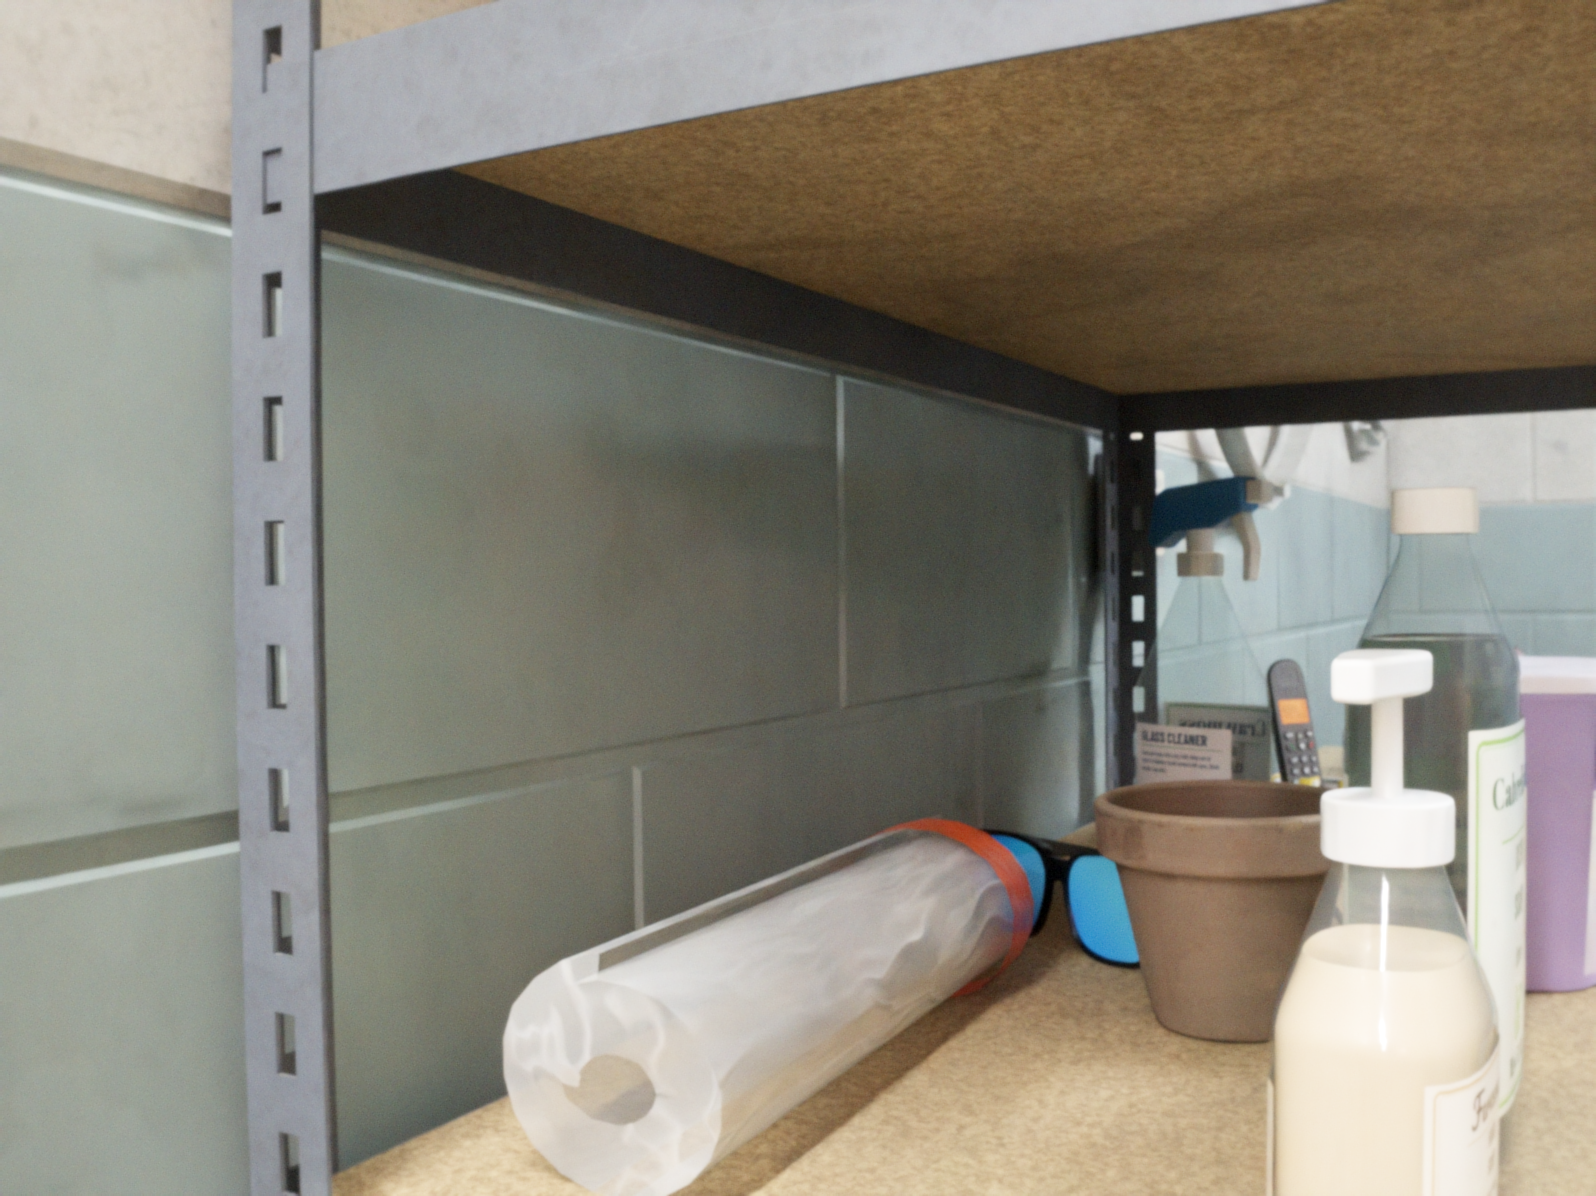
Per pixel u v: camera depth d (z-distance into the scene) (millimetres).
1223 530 1657
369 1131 532
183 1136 462
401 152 423
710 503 734
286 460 445
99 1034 436
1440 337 937
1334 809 388
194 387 467
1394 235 651
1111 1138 510
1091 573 1248
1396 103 466
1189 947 605
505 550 600
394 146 424
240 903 483
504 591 600
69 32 427
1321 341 953
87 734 434
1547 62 426
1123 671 1241
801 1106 547
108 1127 438
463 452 578
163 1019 456
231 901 480
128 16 445
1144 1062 591
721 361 743
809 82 357
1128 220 623
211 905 473
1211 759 966
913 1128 523
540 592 619
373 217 503
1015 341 947
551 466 626
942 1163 491
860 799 874
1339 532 2335
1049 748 1157
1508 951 464
